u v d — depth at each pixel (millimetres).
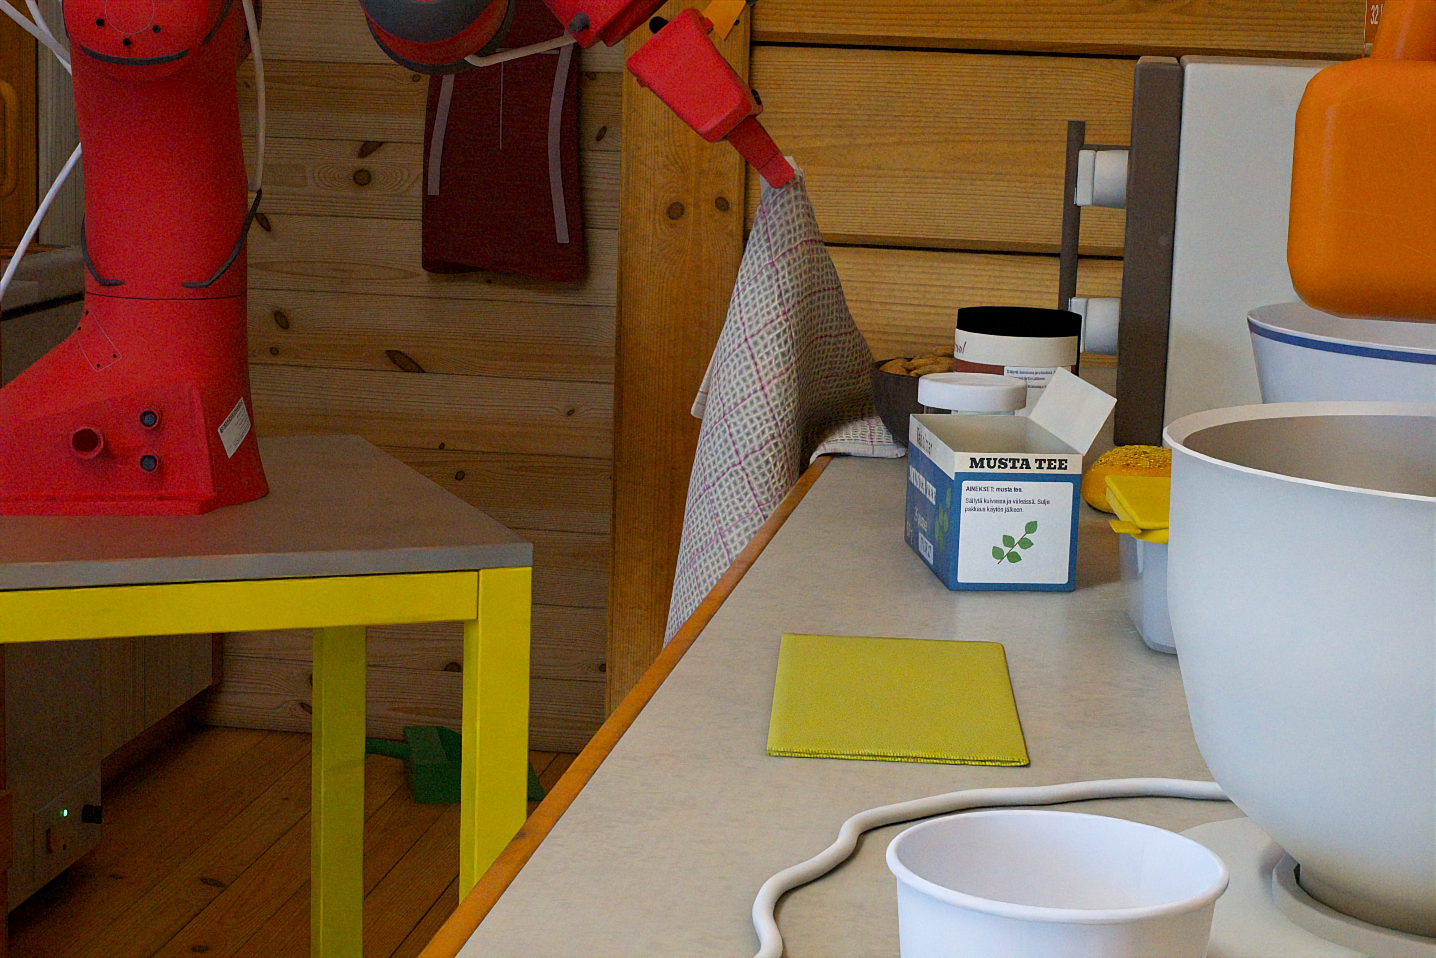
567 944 844
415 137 4313
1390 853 750
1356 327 1632
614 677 2393
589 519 4370
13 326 3350
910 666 1209
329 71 4317
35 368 1881
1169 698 1178
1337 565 731
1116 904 767
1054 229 2290
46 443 1845
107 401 1849
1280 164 1732
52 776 3558
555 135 4210
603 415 4339
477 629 1797
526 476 4375
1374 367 1411
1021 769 1059
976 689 1170
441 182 4257
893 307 2321
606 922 865
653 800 1000
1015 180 2289
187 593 1720
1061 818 771
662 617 2377
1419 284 754
